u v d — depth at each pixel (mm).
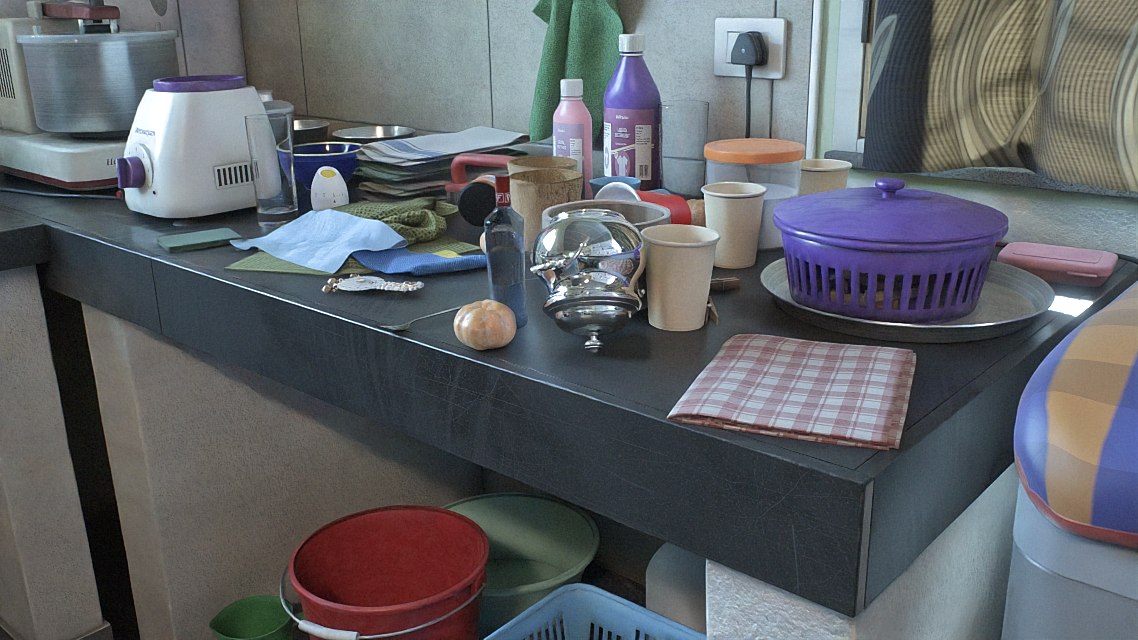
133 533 1704
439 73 1981
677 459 814
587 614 1541
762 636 841
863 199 1067
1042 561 656
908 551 798
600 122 1724
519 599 1749
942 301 1076
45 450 1650
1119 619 630
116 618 1971
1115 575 625
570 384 890
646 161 1552
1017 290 1115
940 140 1244
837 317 983
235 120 1554
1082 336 691
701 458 797
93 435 2315
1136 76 1083
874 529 735
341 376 1110
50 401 1639
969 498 890
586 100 1715
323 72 2225
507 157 1563
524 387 915
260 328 1200
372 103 2139
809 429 775
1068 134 1157
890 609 828
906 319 1010
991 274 1157
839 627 786
